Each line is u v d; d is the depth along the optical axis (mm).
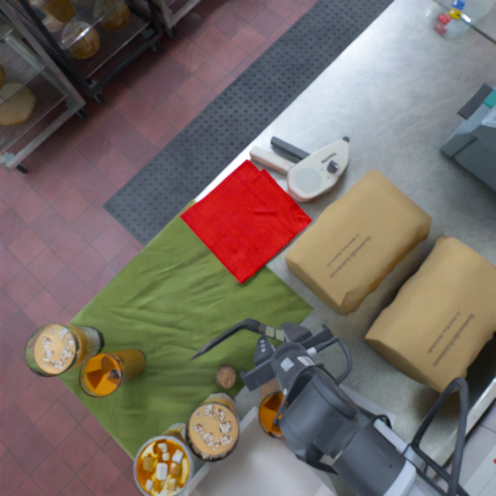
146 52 1879
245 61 1856
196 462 667
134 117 1806
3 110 1533
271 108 1789
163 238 750
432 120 792
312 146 786
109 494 1473
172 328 715
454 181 764
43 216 1713
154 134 1785
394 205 644
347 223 640
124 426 680
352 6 1896
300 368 408
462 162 753
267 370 487
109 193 1729
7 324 1616
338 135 790
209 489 656
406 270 729
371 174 683
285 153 784
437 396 681
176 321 717
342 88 812
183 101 1818
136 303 726
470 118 713
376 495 299
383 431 524
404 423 673
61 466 1497
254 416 613
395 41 833
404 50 828
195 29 1900
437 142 782
